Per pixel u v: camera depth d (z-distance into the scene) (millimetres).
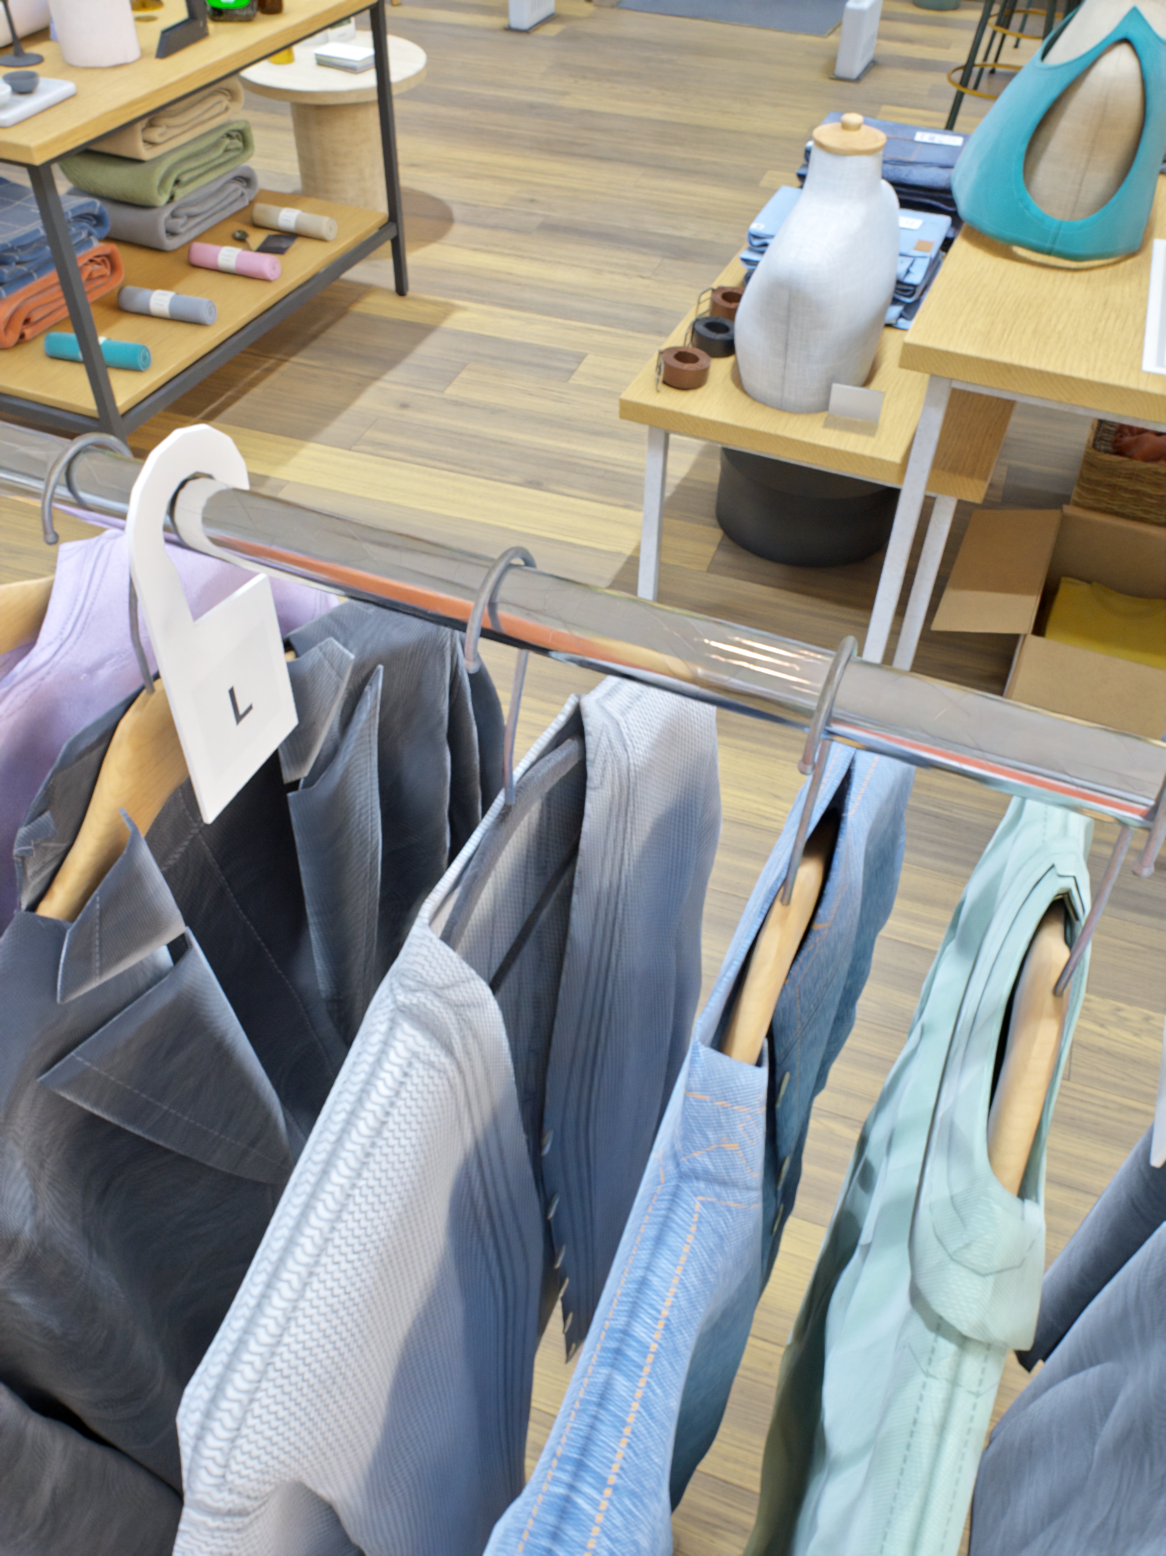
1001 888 518
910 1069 673
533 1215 589
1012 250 1805
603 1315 383
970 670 2306
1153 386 1525
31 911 472
